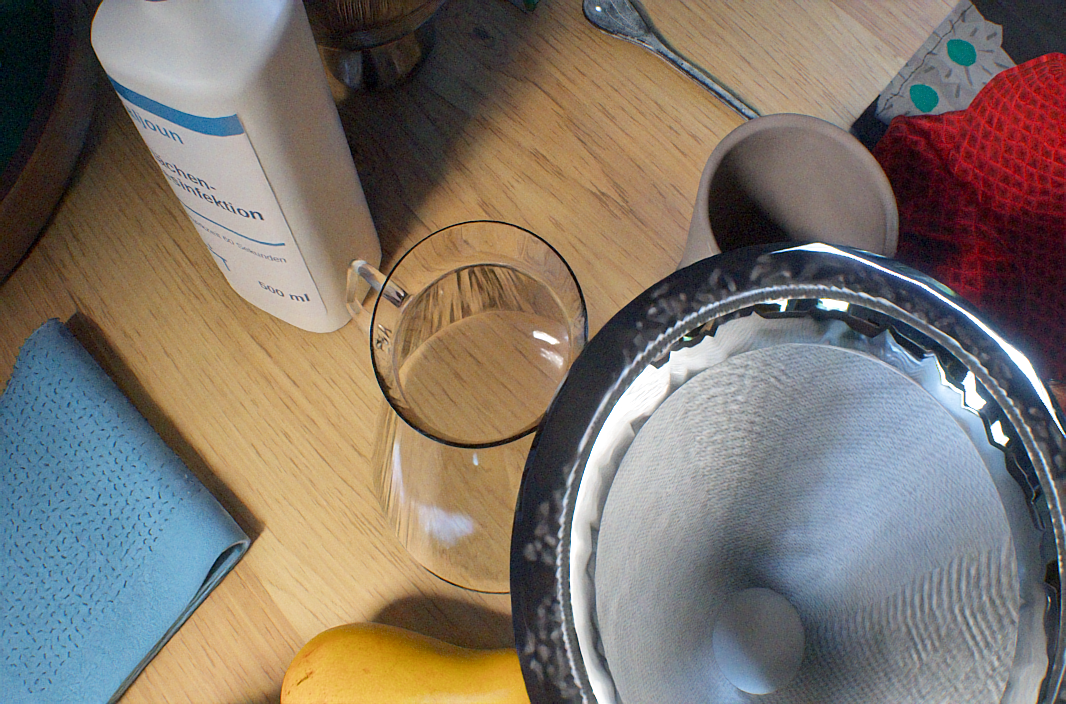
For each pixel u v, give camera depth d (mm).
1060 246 443
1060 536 172
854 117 499
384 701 345
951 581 198
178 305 483
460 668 361
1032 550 177
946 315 190
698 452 213
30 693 402
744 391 209
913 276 194
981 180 464
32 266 499
